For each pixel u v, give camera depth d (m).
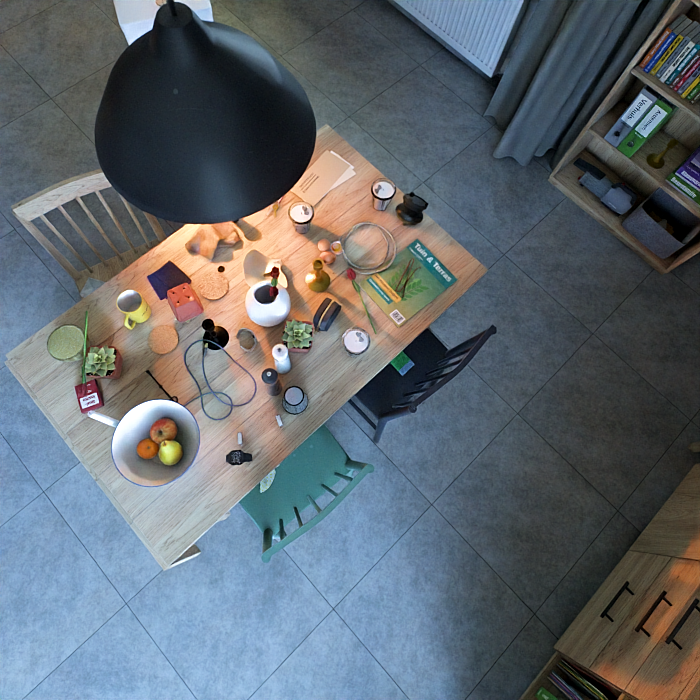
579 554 2.156
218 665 1.958
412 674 1.981
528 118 2.533
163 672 1.942
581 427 2.336
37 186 2.609
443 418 2.318
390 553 2.120
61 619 1.983
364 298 1.677
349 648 1.999
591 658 1.710
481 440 2.294
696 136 2.278
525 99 2.395
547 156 2.832
